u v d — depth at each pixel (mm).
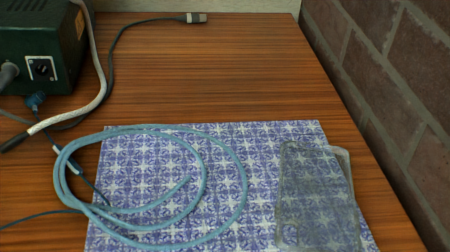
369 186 449
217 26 730
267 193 430
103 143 474
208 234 380
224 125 513
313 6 749
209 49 664
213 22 741
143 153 466
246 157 471
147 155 463
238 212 402
